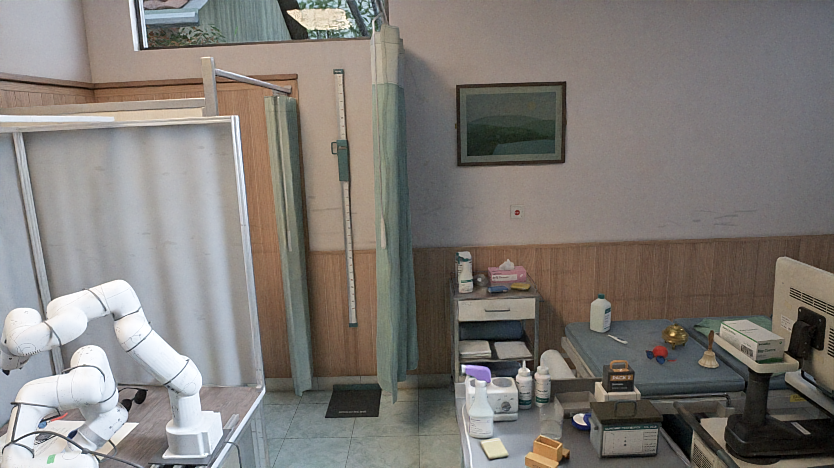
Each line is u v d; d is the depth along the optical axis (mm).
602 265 3477
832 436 1633
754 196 3386
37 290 1911
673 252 3456
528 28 3188
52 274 1921
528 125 3297
